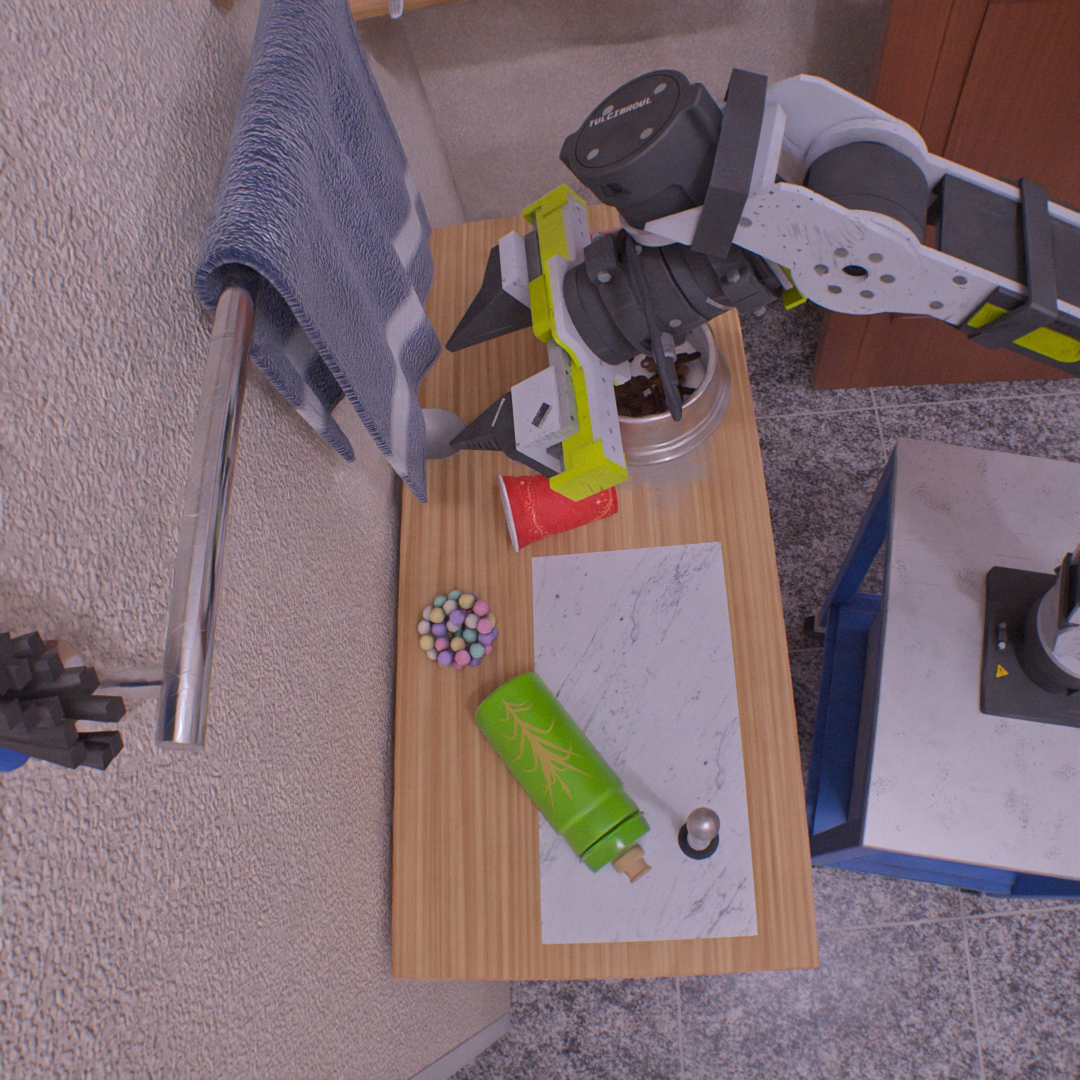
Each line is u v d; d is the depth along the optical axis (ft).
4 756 1.014
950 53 3.039
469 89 4.199
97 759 1.005
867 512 3.333
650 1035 4.188
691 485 2.940
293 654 2.201
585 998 4.310
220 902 1.698
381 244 2.041
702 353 3.046
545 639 2.819
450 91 4.206
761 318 5.669
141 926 1.421
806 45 3.946
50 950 1.186
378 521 2.993
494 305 1.587
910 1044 3.957
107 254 1.494
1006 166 3.553
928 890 4.220
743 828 2.497
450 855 2.611
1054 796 2.330
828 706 3.998
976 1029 3.926
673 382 1.336
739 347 3.113
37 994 1.145
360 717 2.643
